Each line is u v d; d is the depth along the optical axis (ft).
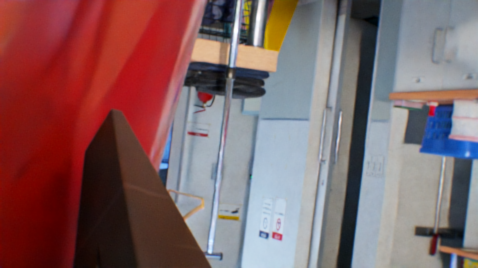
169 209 0.403
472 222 15.440
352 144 25.941
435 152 14.103
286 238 22.695
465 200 19.551
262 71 15.041
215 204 11.507
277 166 23.788
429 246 19.311
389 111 18.575
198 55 14.542
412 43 14.273
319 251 21.828
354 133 25.954
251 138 30.432
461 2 13.096
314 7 22.738
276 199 23.582
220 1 15.465
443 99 13.384
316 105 22.225
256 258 24.394
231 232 30.276
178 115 29.871
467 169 19.553
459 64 12.964
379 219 18.448
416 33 14.193
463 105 13.367
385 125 18.677
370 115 19.313
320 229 21.852
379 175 18.612
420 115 19.198
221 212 30.161
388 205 18.462
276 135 24.101
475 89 12.404
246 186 30.406
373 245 18.549
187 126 29.779
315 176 22.246
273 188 23.865
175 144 29.856
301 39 23.271
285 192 23.096
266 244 23.859
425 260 19.288
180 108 29.887
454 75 13.052
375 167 18.812
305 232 22.192
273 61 14.916
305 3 23.292
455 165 19.465
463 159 19.520
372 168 18.861
